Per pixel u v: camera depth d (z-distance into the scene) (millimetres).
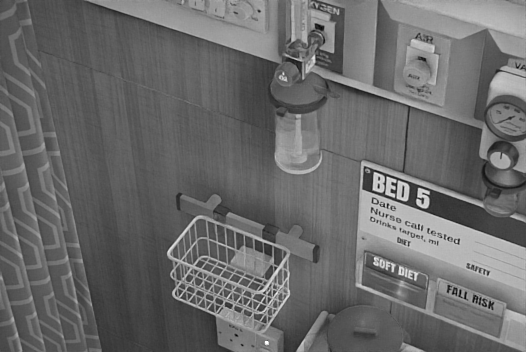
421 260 1715
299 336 2015
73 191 2074
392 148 1607
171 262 2065
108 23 1733
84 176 2026
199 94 1735
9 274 1611
